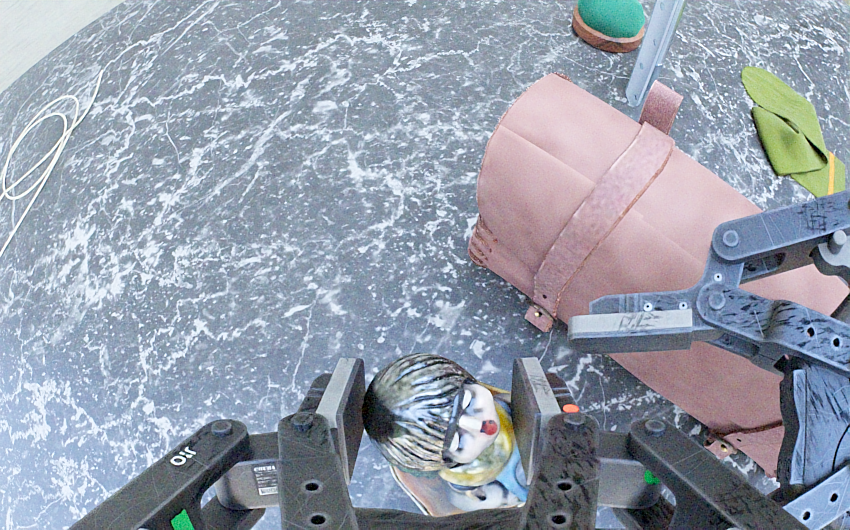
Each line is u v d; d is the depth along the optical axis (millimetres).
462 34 444
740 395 195
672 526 81
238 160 394
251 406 311
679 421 293
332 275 347
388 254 352
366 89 418
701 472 80
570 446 96
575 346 144
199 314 339
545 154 197
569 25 448
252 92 427
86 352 328
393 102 409
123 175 399
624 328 129
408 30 450
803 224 110
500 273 310
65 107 456
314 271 349
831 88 422
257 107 418
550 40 438
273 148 396
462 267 345
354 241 357
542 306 285
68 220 383
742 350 125
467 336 325
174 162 399
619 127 193
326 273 348
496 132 205
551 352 318
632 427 101
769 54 440
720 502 70
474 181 373
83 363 324
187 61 458
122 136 421
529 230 228
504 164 210
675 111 193
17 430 298
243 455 98
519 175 208
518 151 203
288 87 425
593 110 197
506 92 410
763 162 375
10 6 445
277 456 100
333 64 434
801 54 445
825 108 407
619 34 409
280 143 398
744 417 208
